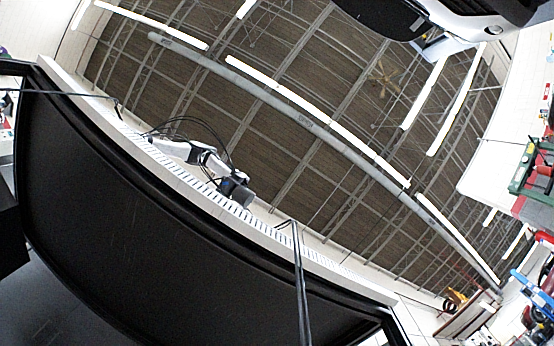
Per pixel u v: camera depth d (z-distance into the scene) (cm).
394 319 38.2
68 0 207.5
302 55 440.0
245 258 36.1
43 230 44.0
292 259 37.3
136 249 41.5
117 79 450.2
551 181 74.5
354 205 483.7
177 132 495.2
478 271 544.5
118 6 376.3
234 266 41.2
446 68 422.1
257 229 35.7
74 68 384.5
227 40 426.6
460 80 403.9
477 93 396.7
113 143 32.7
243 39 430.0
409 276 616.9
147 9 391.0
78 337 42.7
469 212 544.5
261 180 525.3
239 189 58.5
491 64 354.1
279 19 413.6
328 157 506.0
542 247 491.8
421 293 577.1
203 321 48.1
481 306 303.2
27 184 38.7
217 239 33.9
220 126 490.6
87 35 352.9
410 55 422.7
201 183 37.4
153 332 53.6
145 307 48.7
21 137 31.4
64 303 50.0
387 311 40.5
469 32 60.4
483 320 333.5
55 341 31.7
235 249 34.4
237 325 47.8
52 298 46.1
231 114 482.4
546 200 76.7
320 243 508.2
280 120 484.7
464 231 566.4
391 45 419.4
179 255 41.1
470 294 685.0
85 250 43.7
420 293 571.2
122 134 31.4
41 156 35.5
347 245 574.4
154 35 354.1
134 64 440.3
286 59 400.7
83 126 28.7
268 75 455.7
